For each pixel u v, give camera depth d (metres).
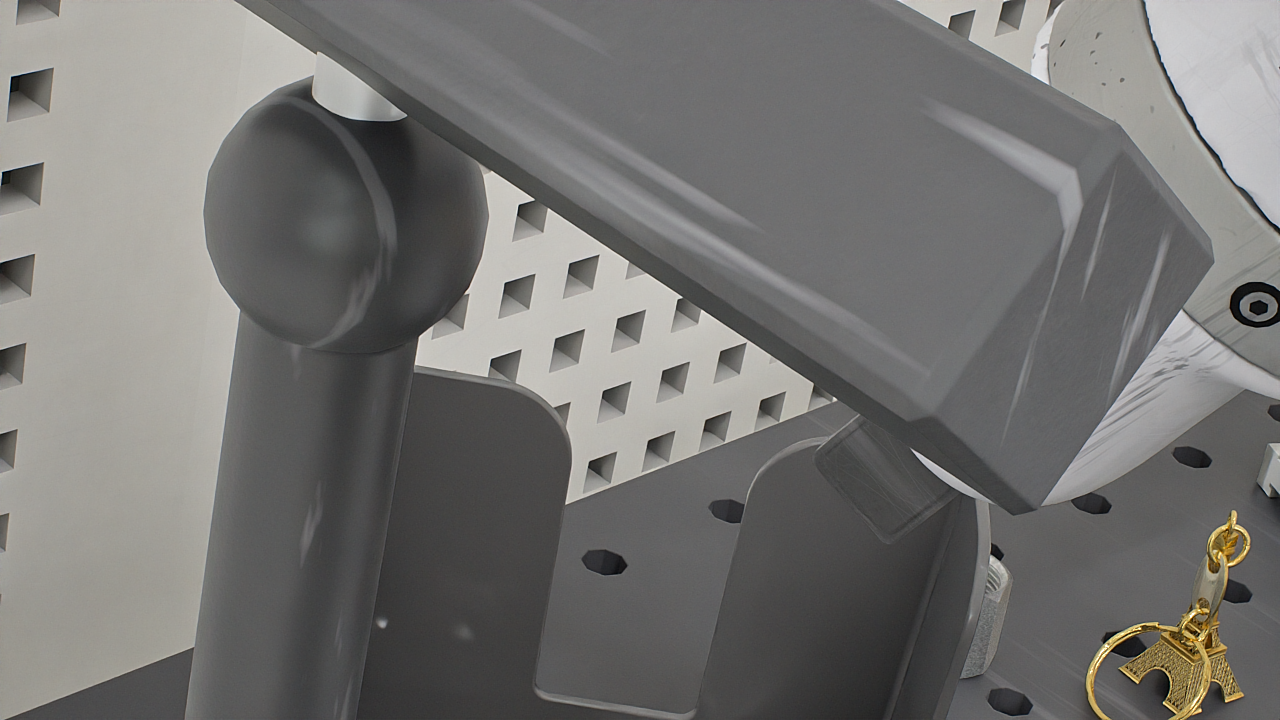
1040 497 0.274
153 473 0.875
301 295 0.318
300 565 0.339
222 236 0.321
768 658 0.807
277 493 0.335
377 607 0.803
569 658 0.870
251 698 0.347
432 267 0.320
